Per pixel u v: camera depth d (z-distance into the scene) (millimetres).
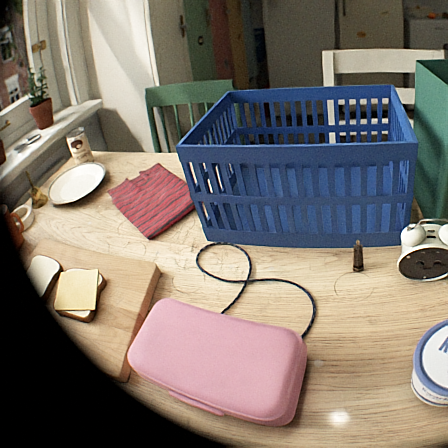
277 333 290
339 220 577
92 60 1033
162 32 1102
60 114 912
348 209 485
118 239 495
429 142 533
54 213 522
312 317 379
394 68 1085
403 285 431
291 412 206
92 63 1037
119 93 1093
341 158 449
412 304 394
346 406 245
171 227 552
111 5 954
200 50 1498
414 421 214
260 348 268
